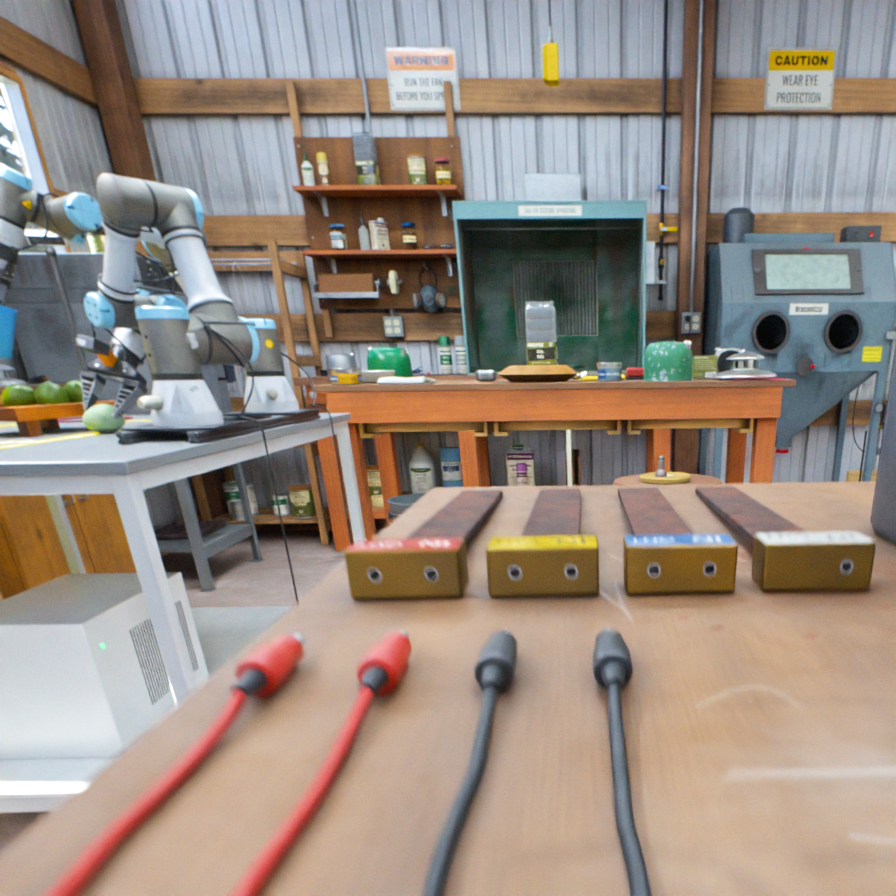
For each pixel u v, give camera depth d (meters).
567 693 0.242
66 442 1.476
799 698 0.237
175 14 3.762
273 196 4.110
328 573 3.869
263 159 4.035
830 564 0.338
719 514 0.496
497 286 4.132
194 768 0.196
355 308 4.286
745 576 0.371
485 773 0.195
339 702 0.237
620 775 0.186
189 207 1.479
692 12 3.692
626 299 4.181
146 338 1.427
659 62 3.911
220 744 0.212
